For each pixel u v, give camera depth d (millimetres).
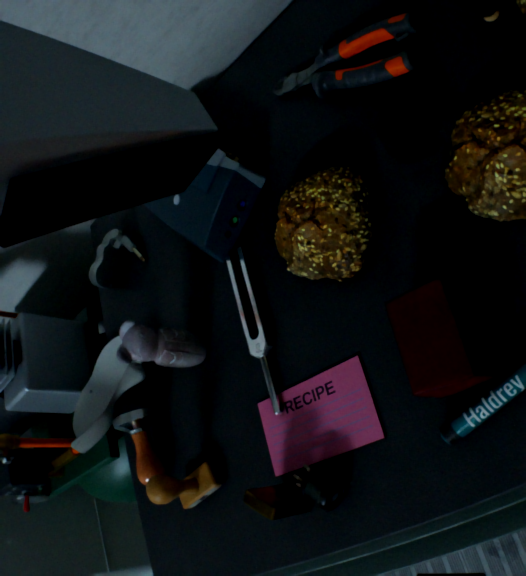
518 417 346
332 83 503
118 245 741
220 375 564
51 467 807
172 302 647
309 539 446
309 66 557
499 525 375
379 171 469
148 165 60
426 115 442
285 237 496
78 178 53
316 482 420
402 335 368
